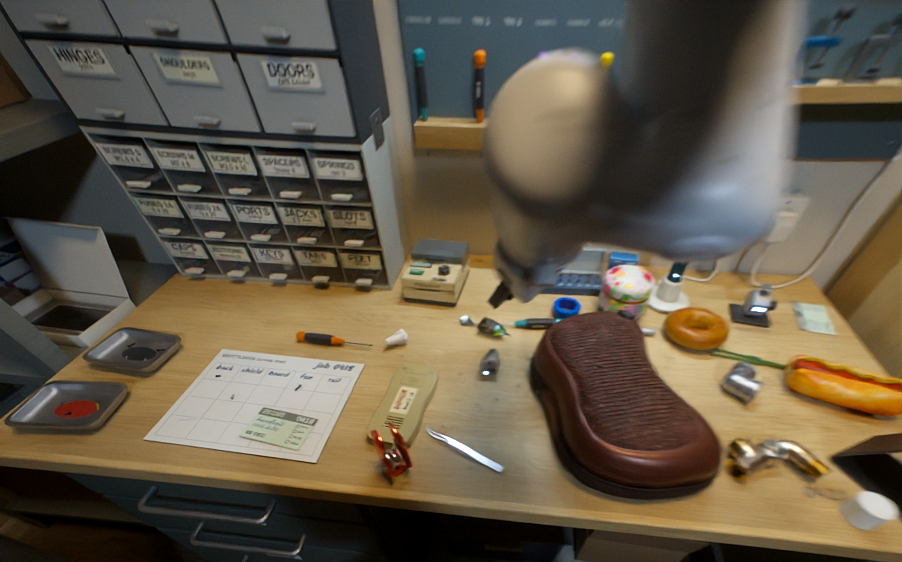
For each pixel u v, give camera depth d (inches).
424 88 23.82
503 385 23.65
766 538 17.72
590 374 19.29
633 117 7.79
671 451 16.92
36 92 28.46
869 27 20.95
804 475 19.70
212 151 24.73
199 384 23.52
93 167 31.92
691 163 6.98
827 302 29.17
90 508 50.95
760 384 21.83
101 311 31.54
